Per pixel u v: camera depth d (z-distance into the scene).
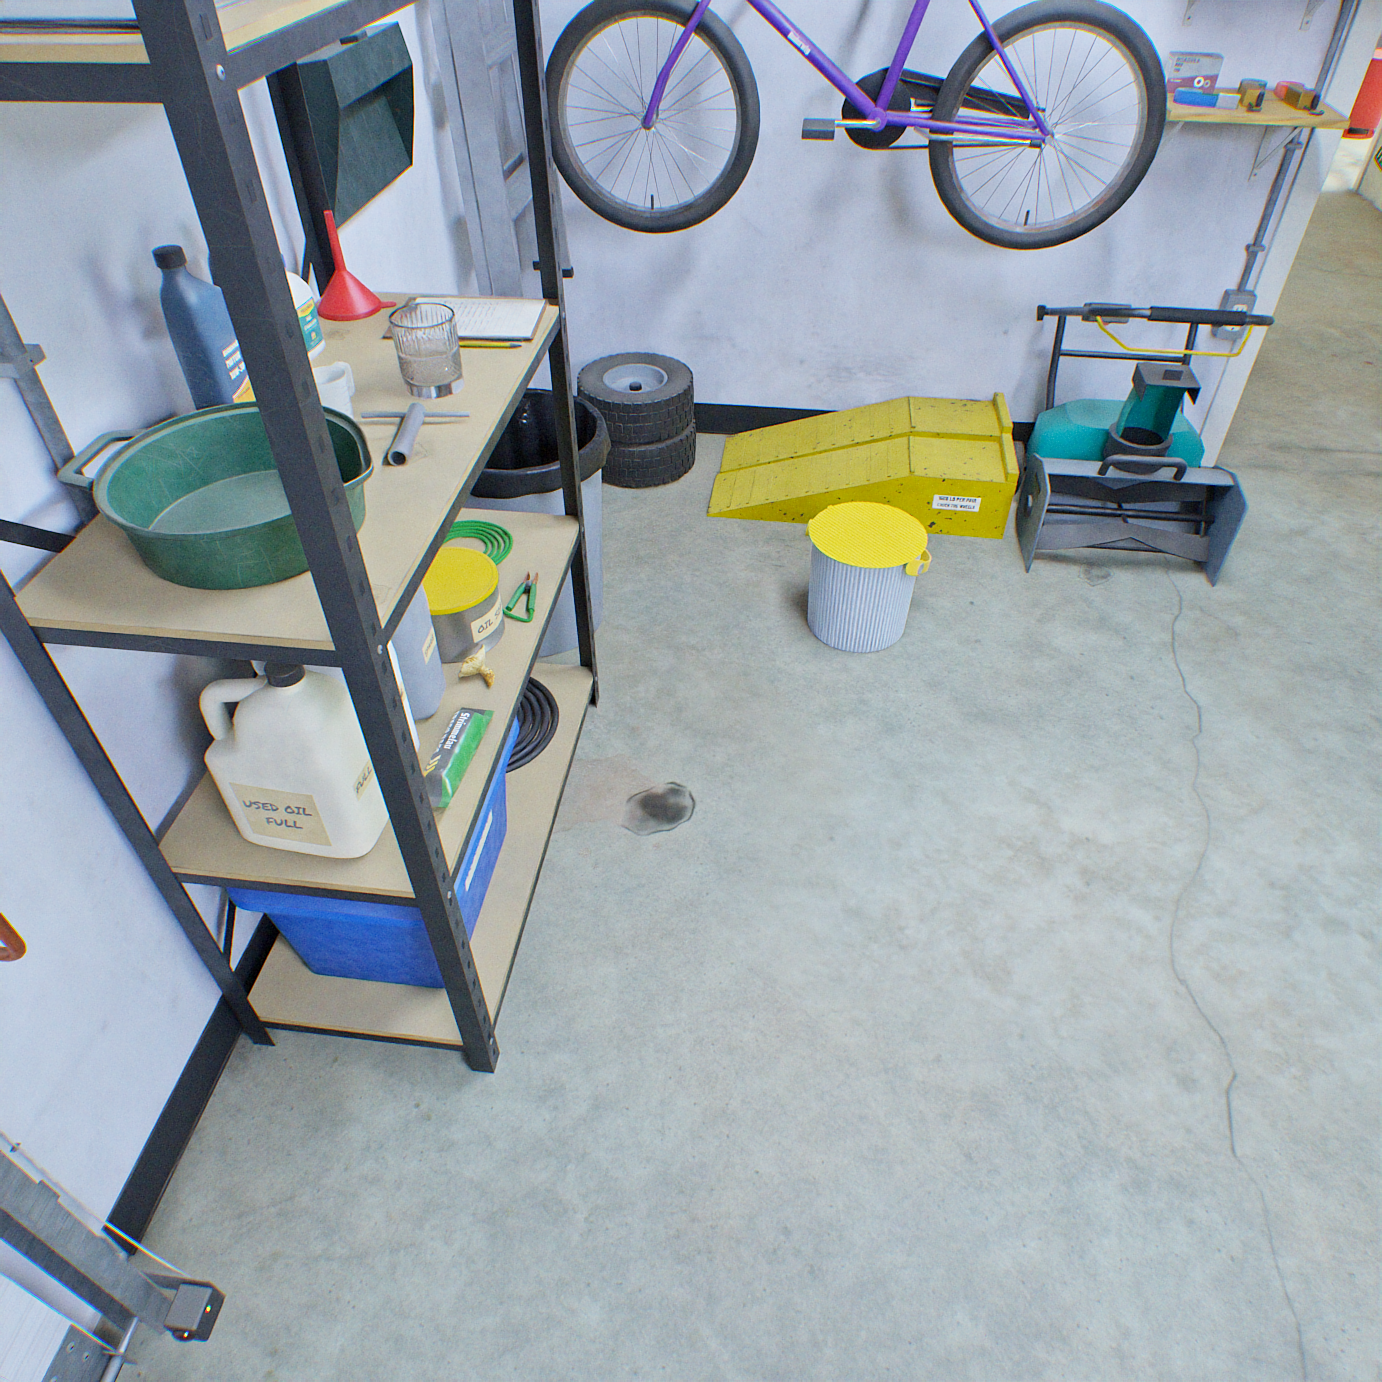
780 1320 1.313
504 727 1.473
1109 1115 1.516
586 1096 1.539
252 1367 1.271
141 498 1.097
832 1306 1.325
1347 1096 1.535
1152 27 2.248
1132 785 2.012
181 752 1.400
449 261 2.261
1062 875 1.848
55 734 1.150
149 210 1.233
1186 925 1.767
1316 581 2.523
